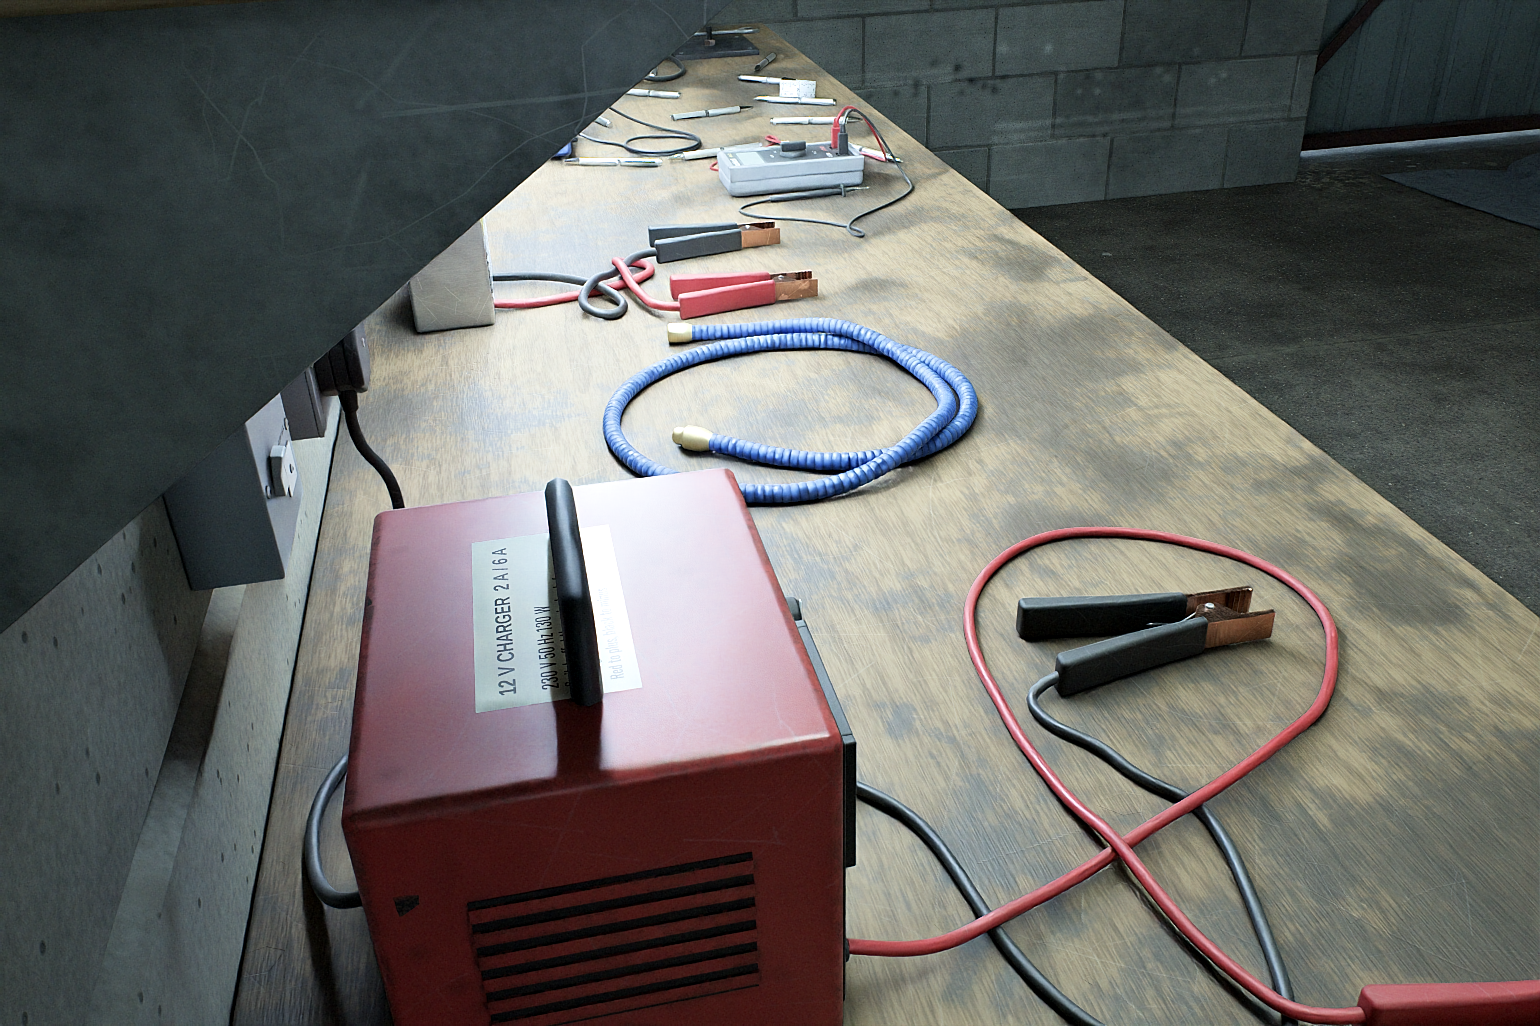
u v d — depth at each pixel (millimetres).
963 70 4205
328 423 1025
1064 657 704
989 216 1478
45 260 123
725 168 1579
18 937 365
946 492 917
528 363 1146
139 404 132
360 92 122
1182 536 843
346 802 419
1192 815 629
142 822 479
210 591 614
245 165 123
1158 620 758
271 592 743
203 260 126
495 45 122
